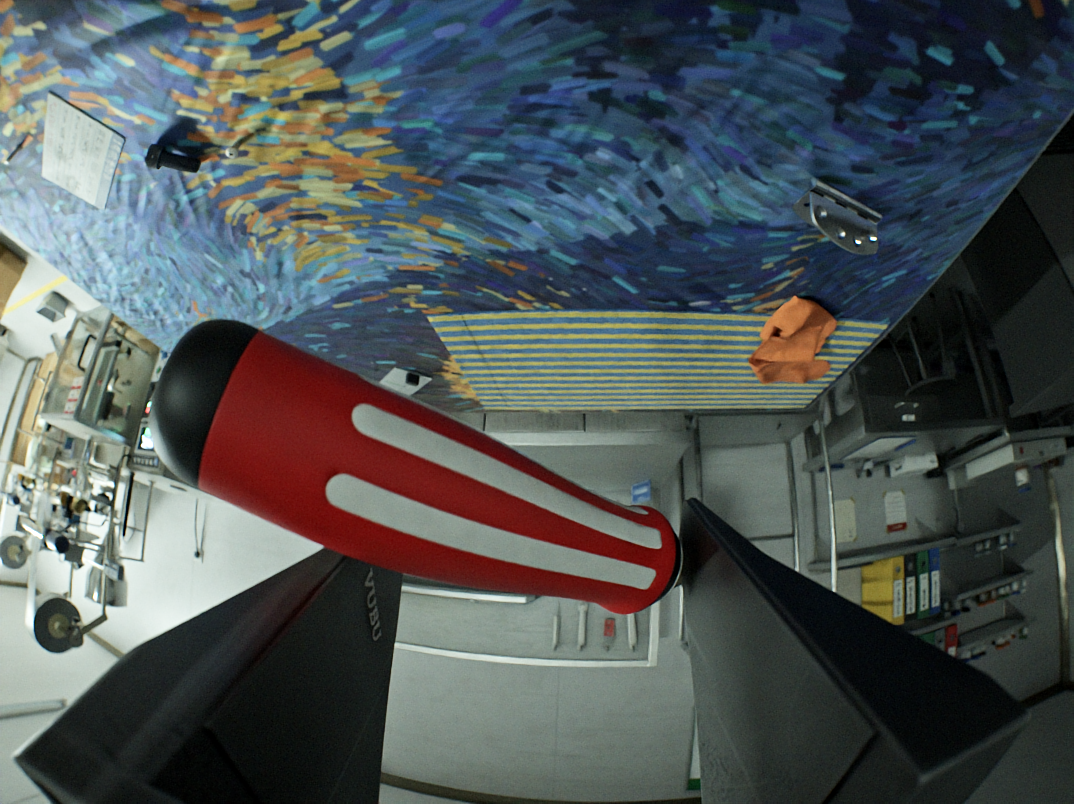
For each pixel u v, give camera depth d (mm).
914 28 162
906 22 161
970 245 971
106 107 210
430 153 343
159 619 1996
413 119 307
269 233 422
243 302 549
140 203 334
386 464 57
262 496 50
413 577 1608
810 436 1915
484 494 64
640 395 824
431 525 60
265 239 431
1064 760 622
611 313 575
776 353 631
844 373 696
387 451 57
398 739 1689
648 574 84
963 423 1301
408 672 1827
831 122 267
